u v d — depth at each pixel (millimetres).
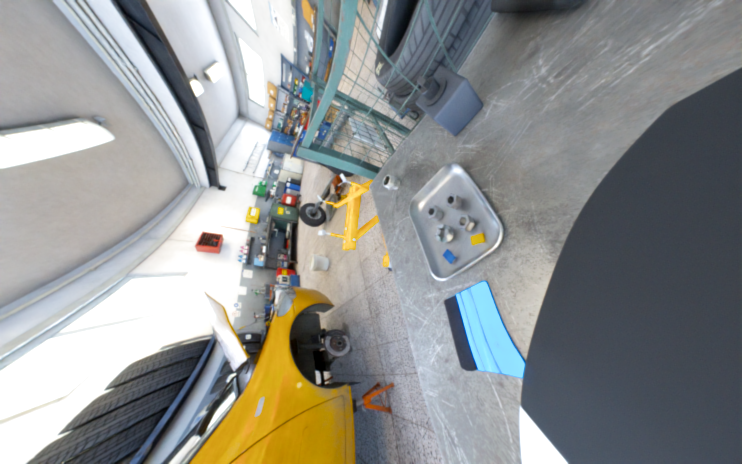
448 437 212
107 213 3285
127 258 3443
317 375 2780
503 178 206
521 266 176
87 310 3143
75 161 2966
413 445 1150
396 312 1544
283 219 5223
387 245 391
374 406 1297
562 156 168
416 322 291
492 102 232
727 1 153
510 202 196
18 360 2913
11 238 2782
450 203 258
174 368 2583
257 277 4430
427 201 312
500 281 193
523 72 213
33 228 2852
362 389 1702
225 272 3983
